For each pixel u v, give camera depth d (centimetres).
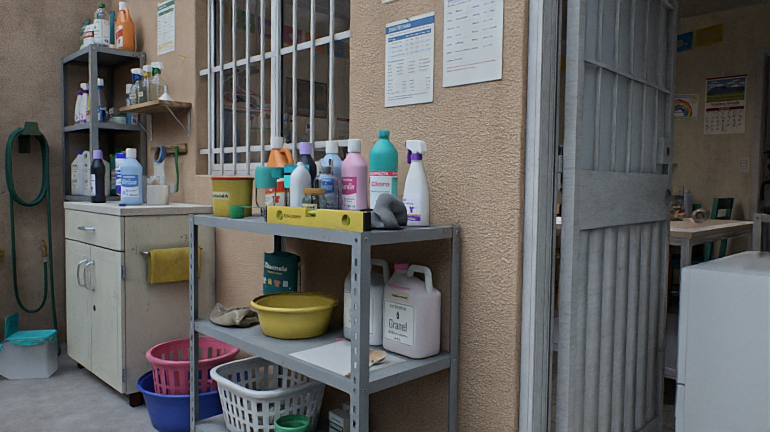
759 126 453.7
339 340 188.2
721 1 446.7
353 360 148.5
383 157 178.4
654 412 232.4
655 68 219.5
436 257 182.8
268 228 175.3
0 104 333.9
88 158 336.2
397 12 192.1
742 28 461.1
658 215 222.3
